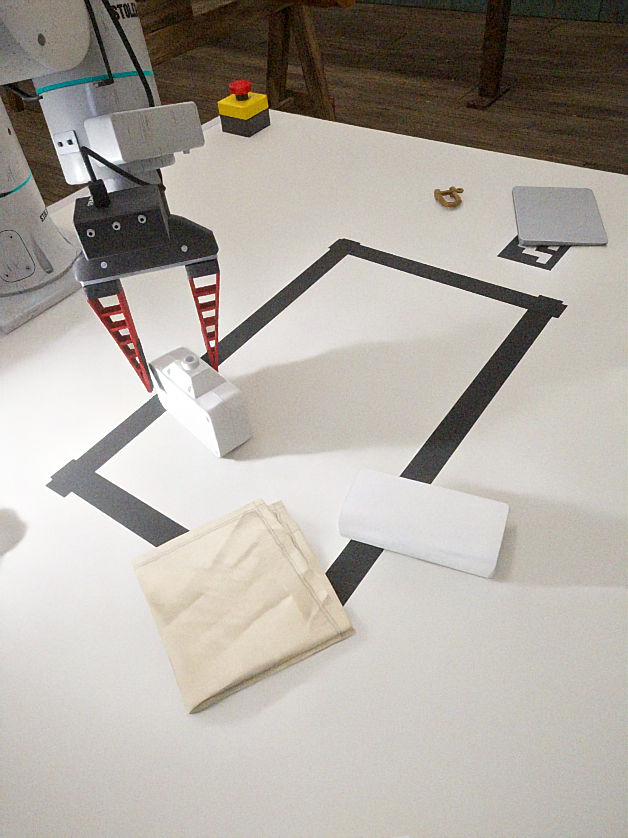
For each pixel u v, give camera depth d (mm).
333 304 832
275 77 2511
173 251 606
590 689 471
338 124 1249
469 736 454
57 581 568
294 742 459
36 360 794
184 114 559
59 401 737
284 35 2388
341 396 708
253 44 4250
